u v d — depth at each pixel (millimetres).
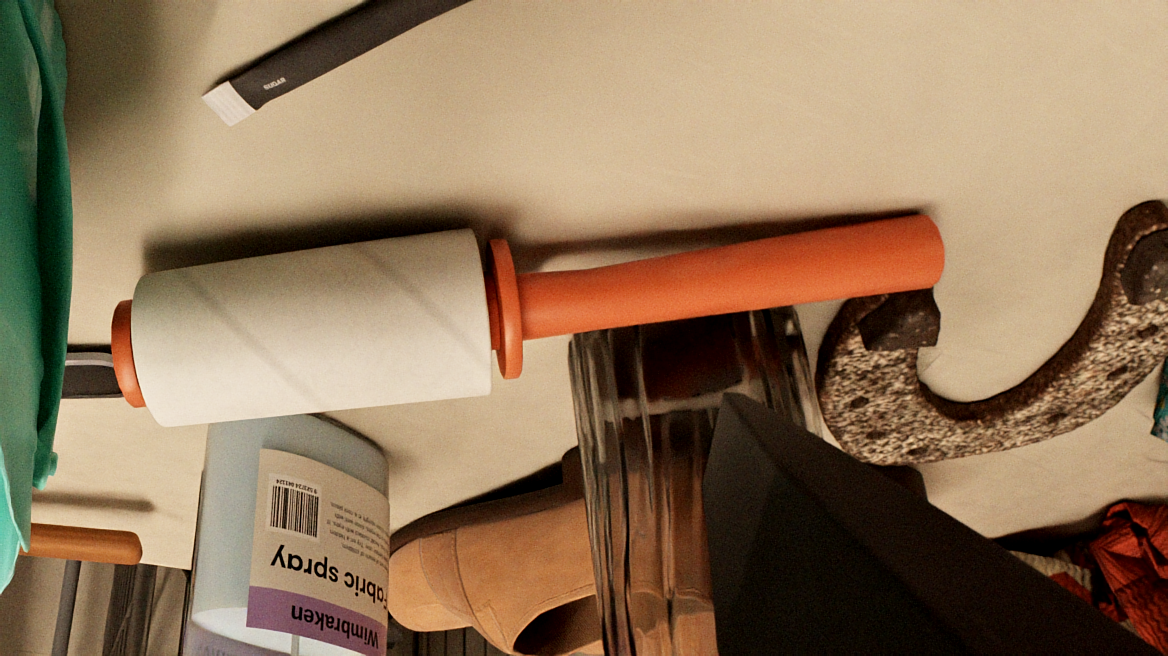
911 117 171
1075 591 320
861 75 165
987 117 163
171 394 257
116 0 193
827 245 201
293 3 186
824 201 203
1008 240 195
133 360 263
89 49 208
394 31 181
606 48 179
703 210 219
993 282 211
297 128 222
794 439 50
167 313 252
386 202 242
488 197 233
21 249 164
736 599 54
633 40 175
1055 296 208
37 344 175
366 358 235
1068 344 223
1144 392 236
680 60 177
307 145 227
